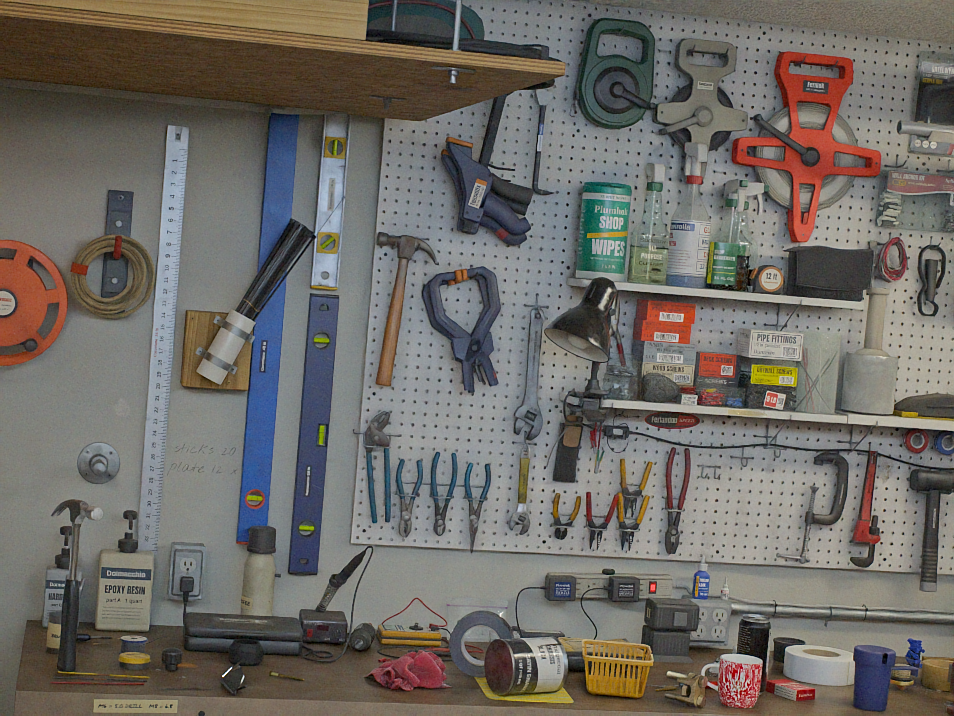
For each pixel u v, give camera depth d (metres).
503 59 2.798
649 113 4.206
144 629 3.995
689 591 4.304
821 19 4.126
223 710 3.497
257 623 3.928
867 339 4.251
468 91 3.217
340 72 3.075
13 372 3.994
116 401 4.040
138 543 4.063
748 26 4.244
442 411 4.159
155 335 4.040
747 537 4.320
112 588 3.976
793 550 4.345
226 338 3.950
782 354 4.174
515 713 3.609
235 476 4.102
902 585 4.430
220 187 4.053
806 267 4.155
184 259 4.049
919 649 4.311
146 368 4.048
